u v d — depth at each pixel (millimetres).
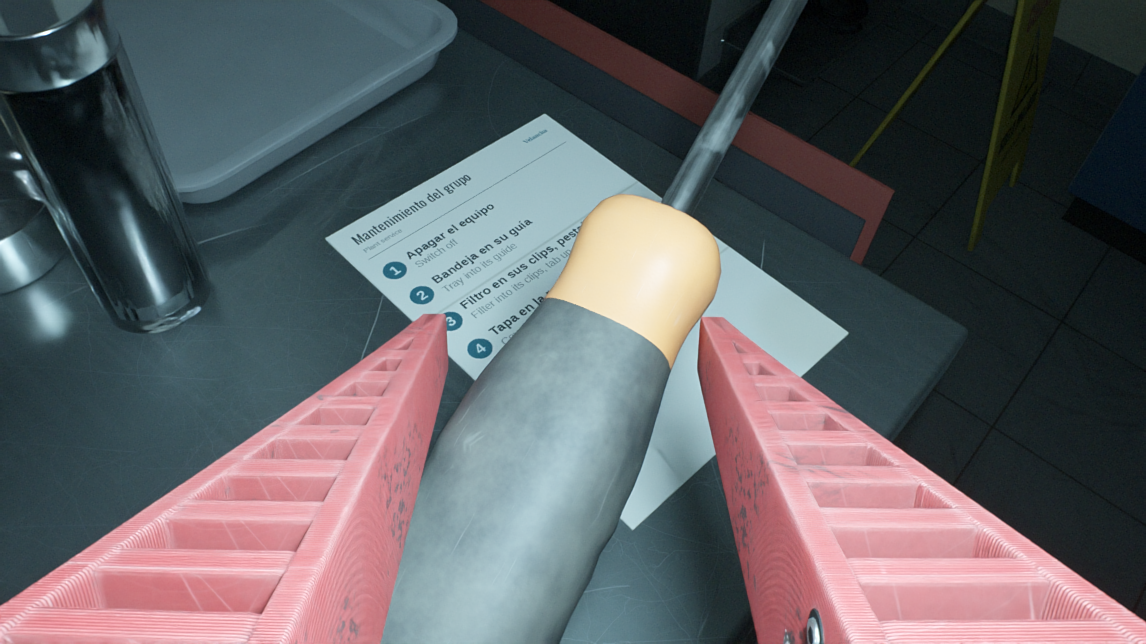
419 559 135
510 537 134
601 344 146
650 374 148
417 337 146
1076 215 1785
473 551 134
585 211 473
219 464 102
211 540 92
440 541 136
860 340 430
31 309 417
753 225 474
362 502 97
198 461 373
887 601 82
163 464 372
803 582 87
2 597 333
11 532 349
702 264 153
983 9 2115
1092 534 1380
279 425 112
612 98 545
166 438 379
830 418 117
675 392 405
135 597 82
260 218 459
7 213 450
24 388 390
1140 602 1314
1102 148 1613
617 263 152
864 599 78
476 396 147
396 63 495
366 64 535
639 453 148
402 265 443
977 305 1656
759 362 137
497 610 132
